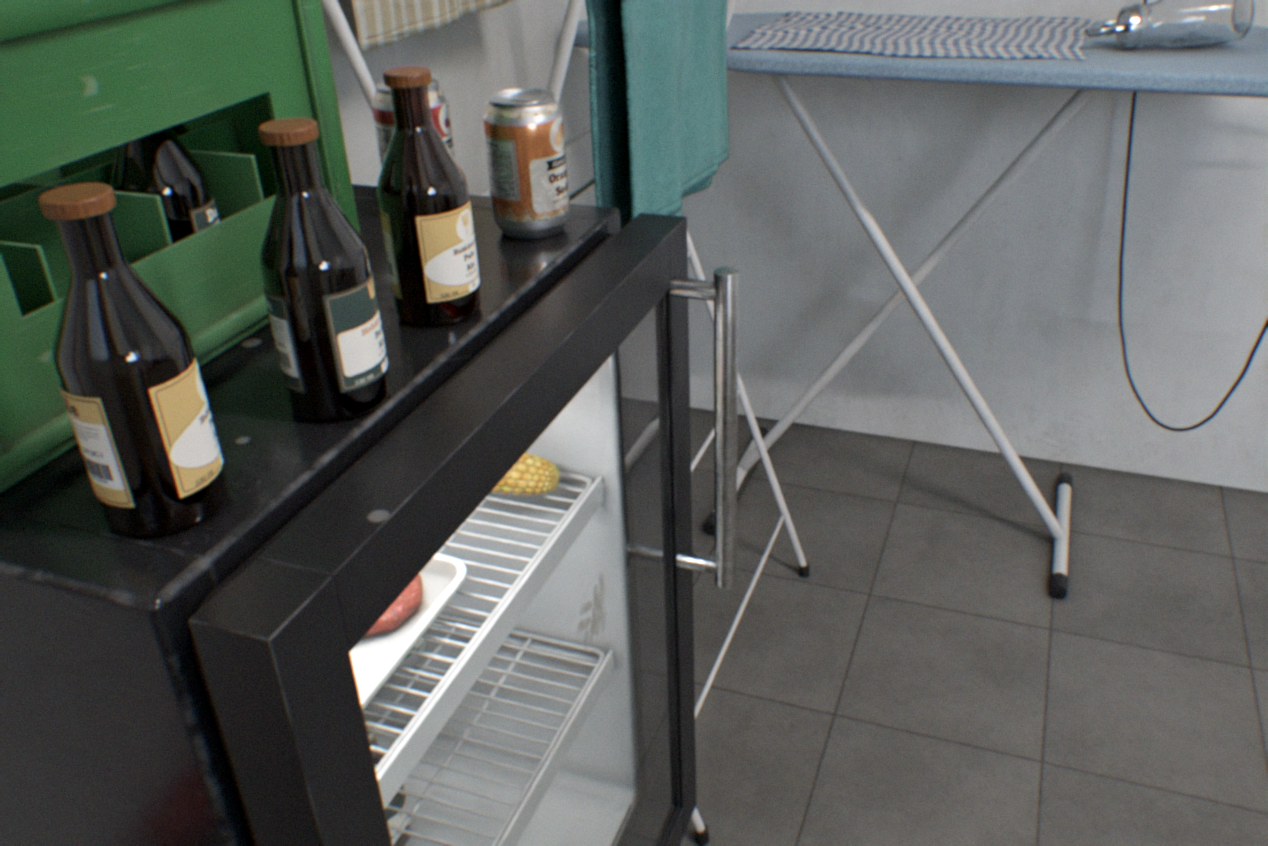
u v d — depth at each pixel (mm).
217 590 540
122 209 684
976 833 1441
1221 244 1939
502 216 915
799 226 2191
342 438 638
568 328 774
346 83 1344
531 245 913
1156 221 1958
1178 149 1890
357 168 1391
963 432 2284
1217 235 1934
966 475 2204
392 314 794
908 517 2080
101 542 551
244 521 565
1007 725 1607
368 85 1067
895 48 1586
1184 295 2002
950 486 2170
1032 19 1764
